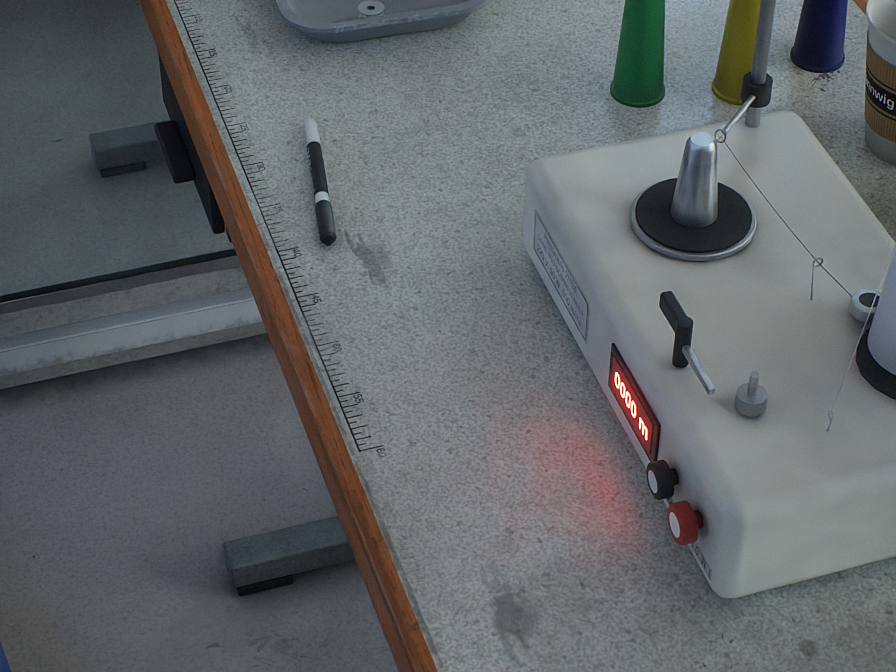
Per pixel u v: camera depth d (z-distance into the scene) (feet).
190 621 7.034
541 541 3.992
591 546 3.984
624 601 3.882
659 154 4.447
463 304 4.501
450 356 4.378
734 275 4.154
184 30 5.271
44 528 7.342
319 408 4.258
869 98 4.823
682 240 4.193
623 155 4.443
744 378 3.932
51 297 7.639
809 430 3.830
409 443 4.185
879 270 4.170
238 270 7.850
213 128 4.964
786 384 3.920
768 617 3.856
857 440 3.811
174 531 7.338
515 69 5.156
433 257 4.617
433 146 4.919
